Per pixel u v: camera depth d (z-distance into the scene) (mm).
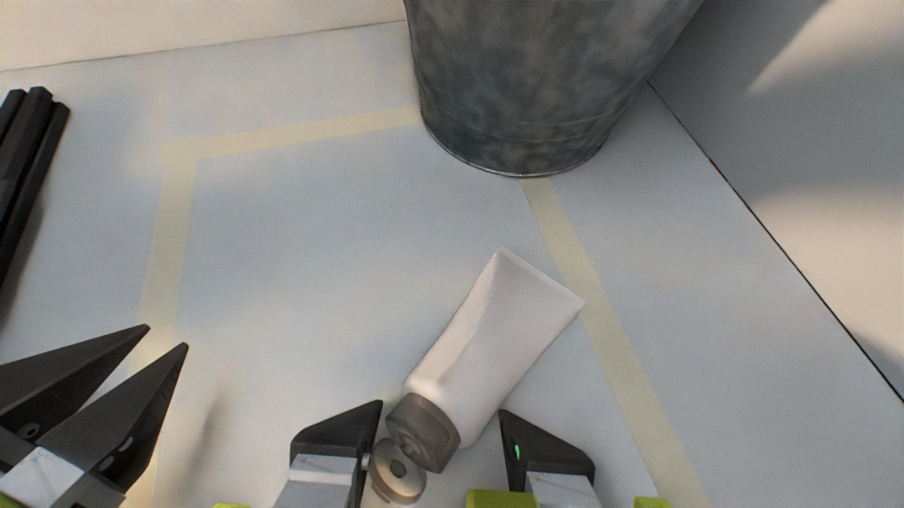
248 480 209
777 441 221
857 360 245
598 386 236
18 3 345
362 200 309
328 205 306
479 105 260
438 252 284
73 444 134
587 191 315
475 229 295
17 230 285
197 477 210
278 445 218
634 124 357
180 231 292
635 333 254
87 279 271
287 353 245
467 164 329
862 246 238
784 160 273
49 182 316
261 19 406
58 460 133
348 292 267
